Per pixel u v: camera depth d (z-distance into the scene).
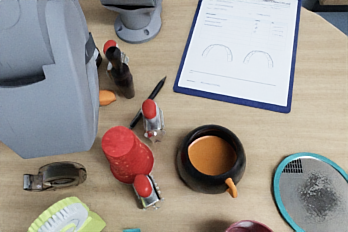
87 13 0.682
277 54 0.591
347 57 0.582
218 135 0.512
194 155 0.503
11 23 0.180
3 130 0.218
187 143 0.458
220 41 0.614
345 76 0.563
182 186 0.493
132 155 0.423
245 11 0.646
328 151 0.502
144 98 0.573
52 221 0.333
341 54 0.586
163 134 0.503
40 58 0.193
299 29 0.620
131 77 0.520
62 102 0.208
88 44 0.239
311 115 0.533
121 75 0.493
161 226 0.468
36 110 0.210
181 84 0.575
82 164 0.522
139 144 0.443
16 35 0.183
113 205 0.488
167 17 0.660
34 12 0.182
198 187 0.457
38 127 0.219
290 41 0.602
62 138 0.229
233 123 0.537
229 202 0.477
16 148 0.233
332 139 0.511
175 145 0.526
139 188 0.391
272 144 0.515
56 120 0.216
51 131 0.223
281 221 0.459
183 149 0.459
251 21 0.632
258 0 0.657
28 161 0.532
